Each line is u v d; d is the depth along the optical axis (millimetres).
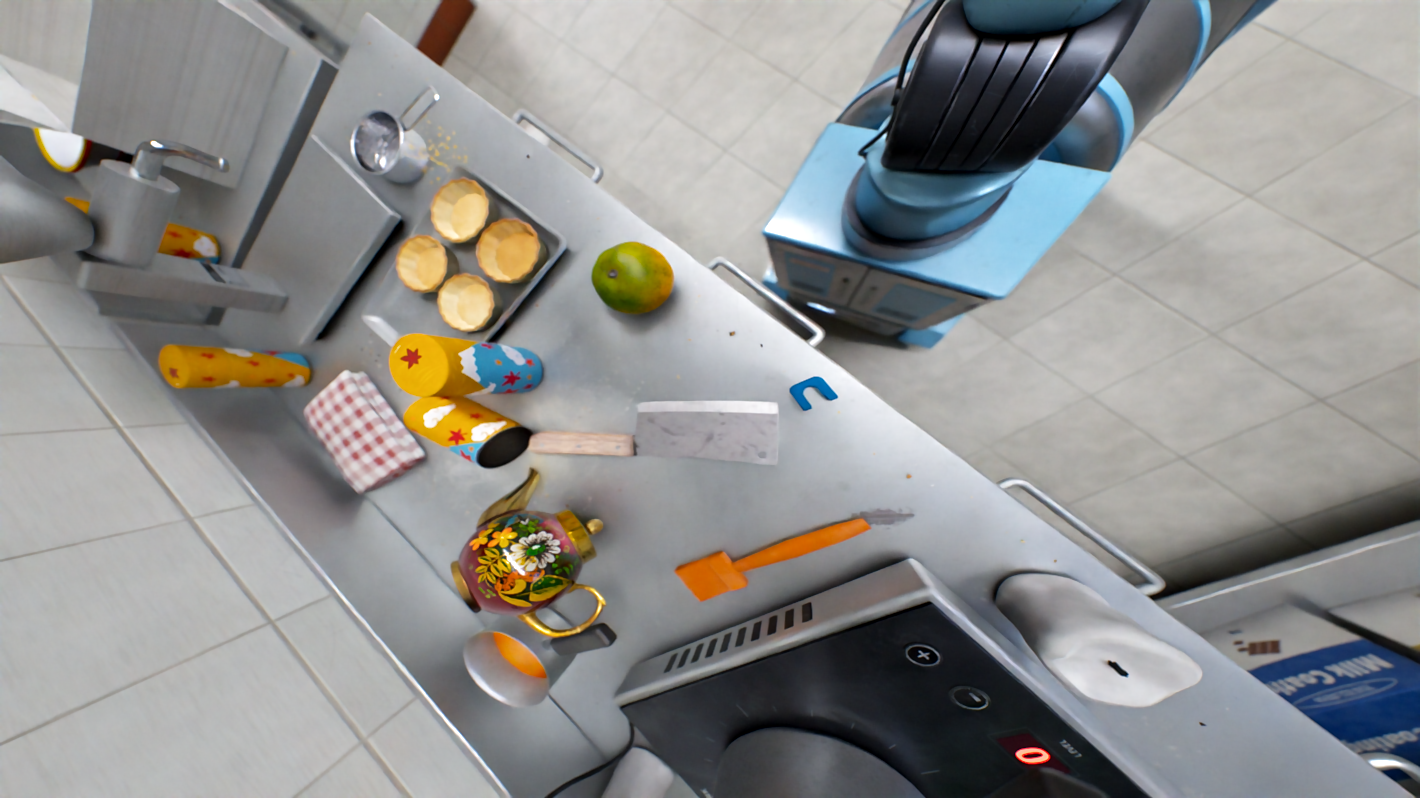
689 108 1153
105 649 315
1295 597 732
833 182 535
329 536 472
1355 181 752
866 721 277
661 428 357
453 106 391
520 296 379
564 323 387
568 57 1256
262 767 316
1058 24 237
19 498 352
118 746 284
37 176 636
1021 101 269
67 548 346
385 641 422
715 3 1084
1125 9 232
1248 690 252
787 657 290
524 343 408
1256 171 793
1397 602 672
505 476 448
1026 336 965
